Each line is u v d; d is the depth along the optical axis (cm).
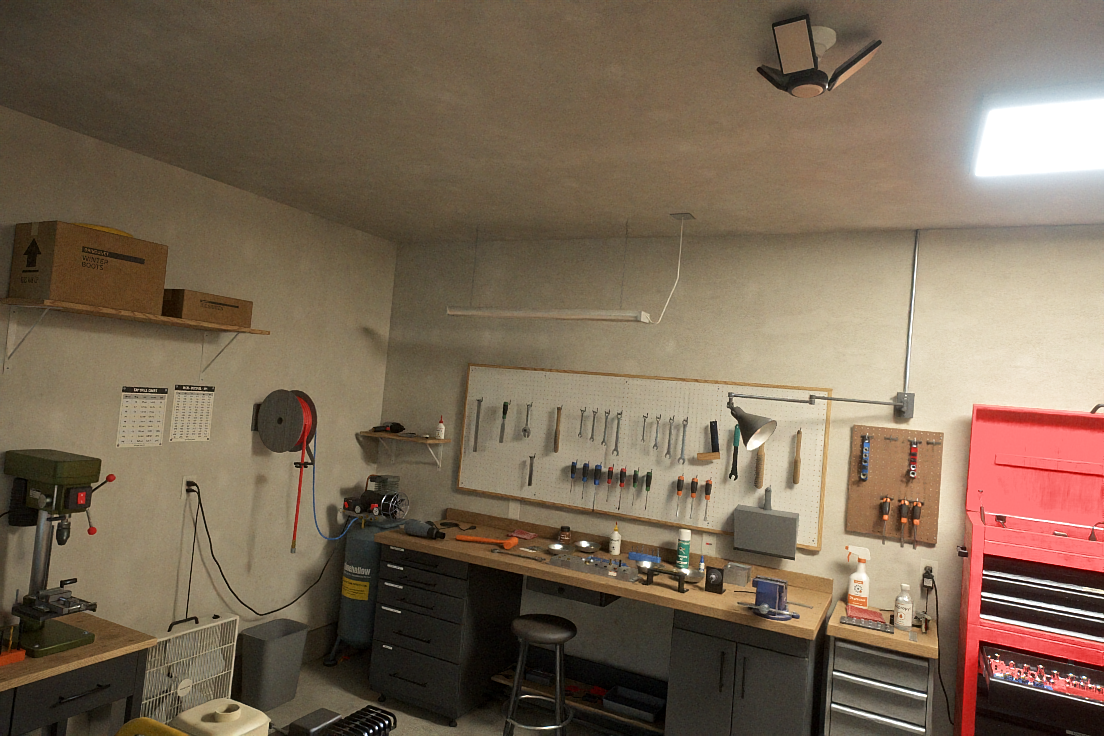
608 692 374.1
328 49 203.3
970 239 330.0
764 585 288.1
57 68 236.2
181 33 202.3
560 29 180.5
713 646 307.3
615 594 324.1
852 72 174.9
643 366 397.7
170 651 328.7
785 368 362.9
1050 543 263.9
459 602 367.1
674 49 185.8
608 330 408.8
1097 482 299.7
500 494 430.5
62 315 301.2
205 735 121.5
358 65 211.9
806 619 298.4
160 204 335.5
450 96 228.4
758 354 369.5
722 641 305.7
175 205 342.1
